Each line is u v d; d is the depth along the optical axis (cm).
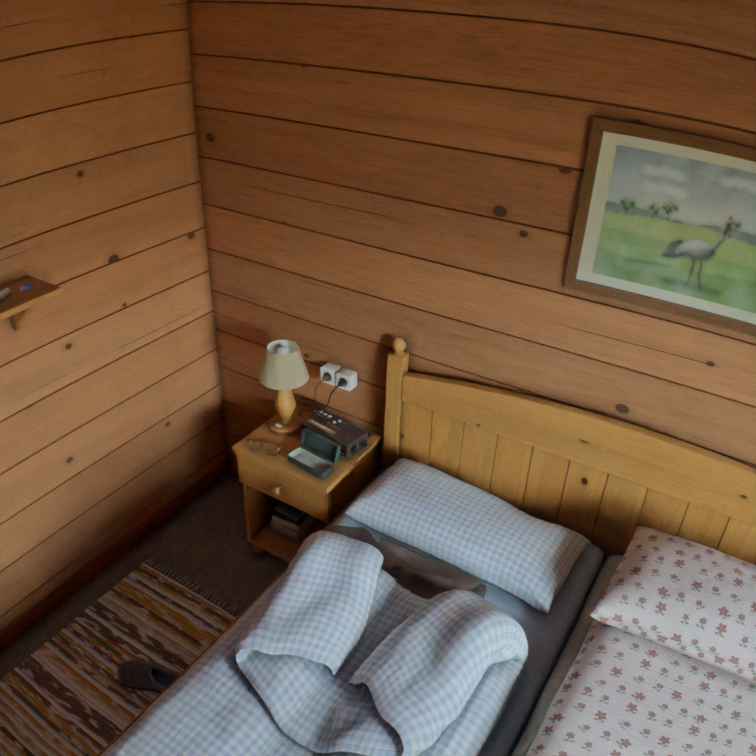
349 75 203.4
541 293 201.3
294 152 225.8
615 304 191.0
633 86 164.3
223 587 264.6
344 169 218.5
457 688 154.8
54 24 182.8
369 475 260.9
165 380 269.3
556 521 229.9
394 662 160.5
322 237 234.9
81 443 242.3
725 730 144.4
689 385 189.7
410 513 214.2
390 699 151.9
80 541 255.5
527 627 191.9
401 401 241.2
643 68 161.1
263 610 172.1
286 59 212.1
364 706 156.0
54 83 190.6
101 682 225.7
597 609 171.4
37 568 240.4
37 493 231.5
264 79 219.6
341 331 249.3
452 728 155.1
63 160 202.4
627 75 163.8
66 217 209.8
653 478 201.6
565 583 206.0
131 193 228.5
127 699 220.9
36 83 185.4
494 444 228.4
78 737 206.8
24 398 216.2
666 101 161.7
